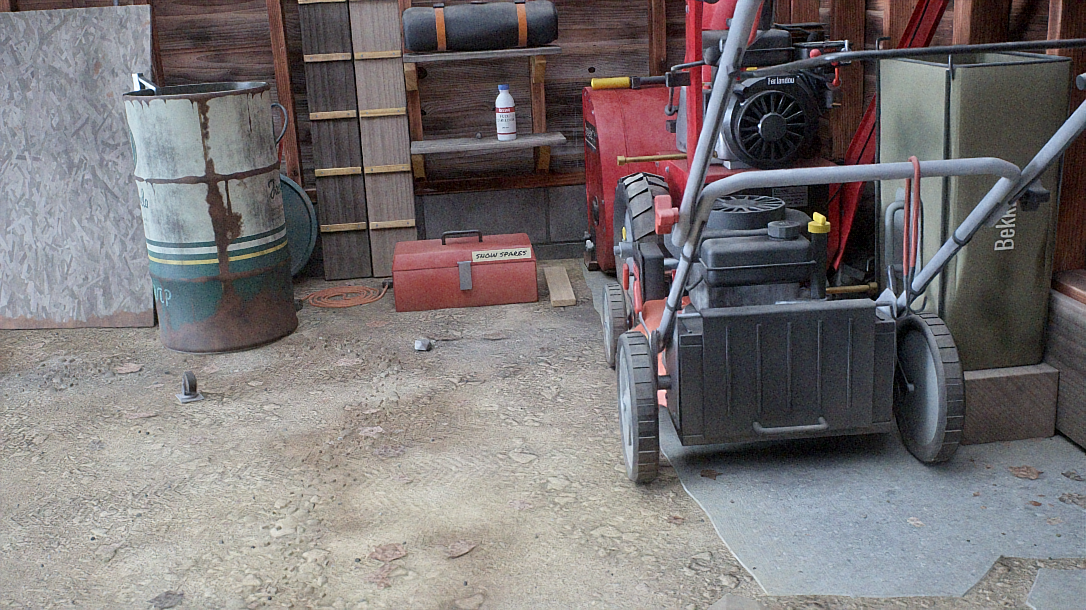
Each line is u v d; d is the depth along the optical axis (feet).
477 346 9.700
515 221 12.424
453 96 12.291
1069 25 6.960
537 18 11.327
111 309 10.812
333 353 9.729
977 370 7.163
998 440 7.171
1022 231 6.922
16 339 10.606
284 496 6.957
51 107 10.917
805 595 5.554
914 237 5.002
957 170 4.957
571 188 12.391
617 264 10.382
